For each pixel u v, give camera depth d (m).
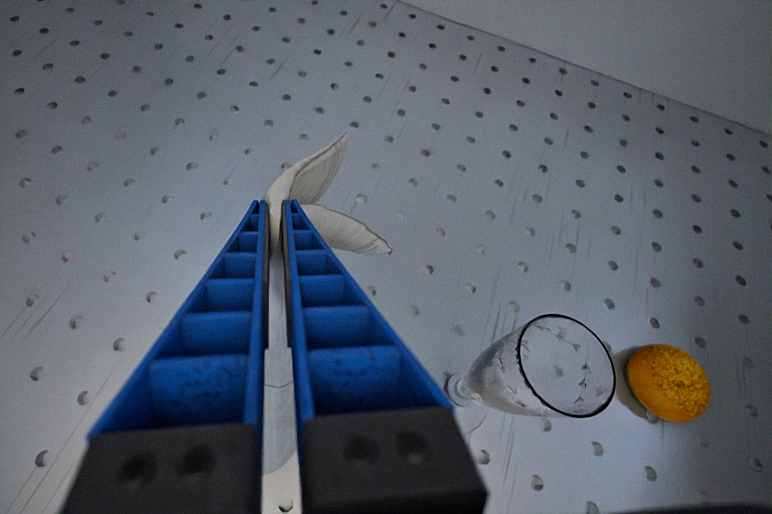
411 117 0.584
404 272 0.472
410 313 0.462
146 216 0.474
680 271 0.508
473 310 0.459
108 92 0.555
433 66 0.639
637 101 0.646
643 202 0.553
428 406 0.069
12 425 0.366
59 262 0.439
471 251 0.493
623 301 0.482
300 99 0.580
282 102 0.574
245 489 0.053
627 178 0.570
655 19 0.578
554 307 0.470
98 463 0.054
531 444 0.400
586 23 0.617
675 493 0.393
